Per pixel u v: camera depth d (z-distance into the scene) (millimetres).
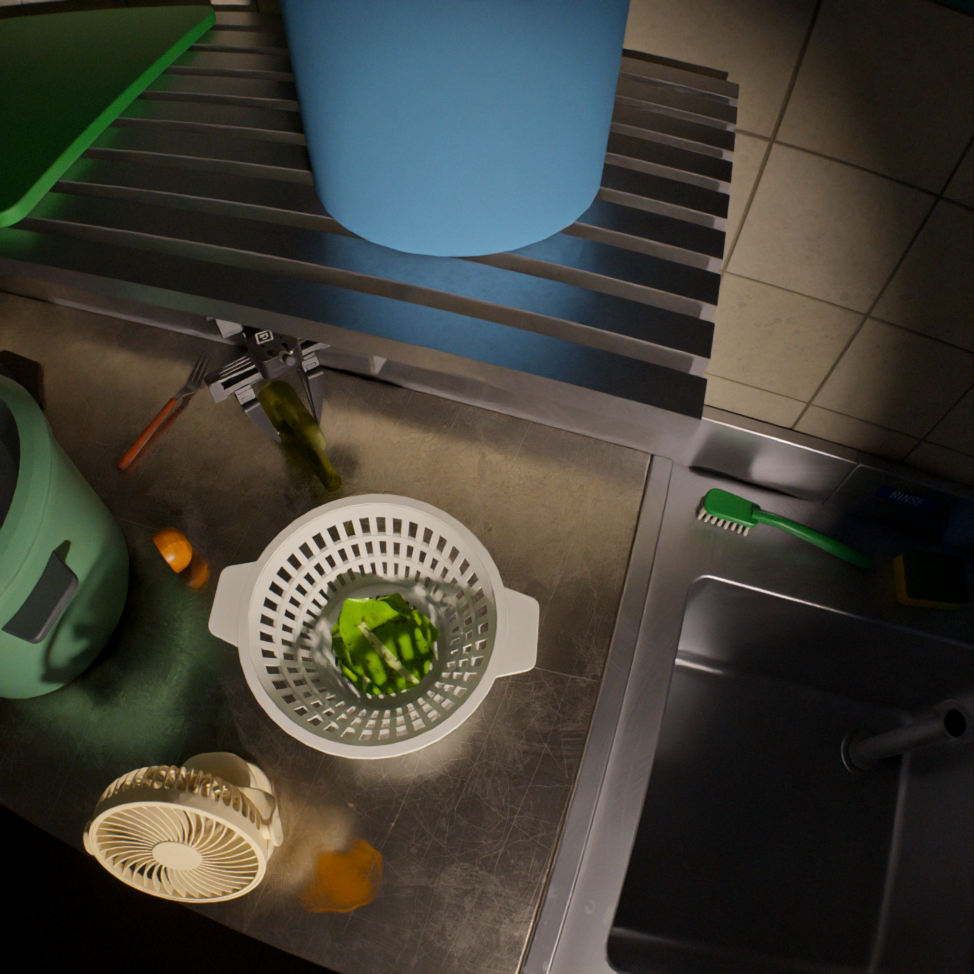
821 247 553
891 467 749
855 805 927
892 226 507
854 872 876
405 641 705
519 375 309
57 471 583
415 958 590
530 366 308
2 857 1346
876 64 400
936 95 399
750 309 645
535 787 676
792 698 1011
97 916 1303
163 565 788
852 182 489
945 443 698
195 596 770
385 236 336
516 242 338
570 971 591
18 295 1016
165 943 1288
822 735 983
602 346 329
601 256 343
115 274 338
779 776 955
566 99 276
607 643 751
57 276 351
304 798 666
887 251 529
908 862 838
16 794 646
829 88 430
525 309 324
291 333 334
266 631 662
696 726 995
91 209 367
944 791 822
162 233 353
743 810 931
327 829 651
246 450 866
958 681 838
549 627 760
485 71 249
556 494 840
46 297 994
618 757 698
